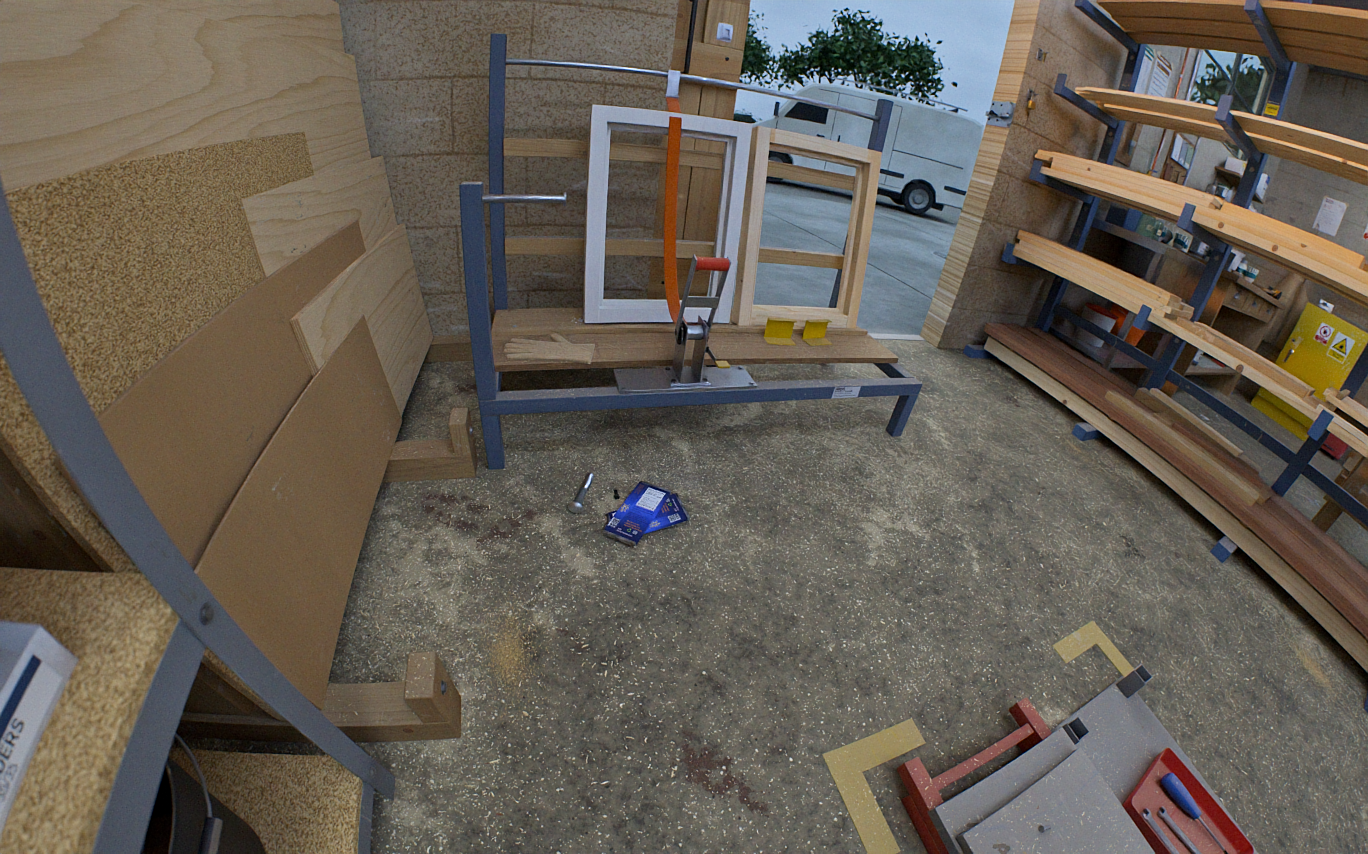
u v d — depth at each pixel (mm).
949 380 1883
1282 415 2345
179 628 215
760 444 1324
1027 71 1468
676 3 1129
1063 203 1901
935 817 488
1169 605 894
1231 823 400
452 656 693
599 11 1095
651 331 1338
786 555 987
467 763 554
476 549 892
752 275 1390
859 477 1247
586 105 1244
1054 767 524
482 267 831
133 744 148
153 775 153
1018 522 1146
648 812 539
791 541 1024
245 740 479
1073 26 1374
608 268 1558
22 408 199
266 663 305
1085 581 967
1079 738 587
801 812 552
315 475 649
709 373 1200
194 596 235
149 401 343
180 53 364
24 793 87
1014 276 2080
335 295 797
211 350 453
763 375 1683
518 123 1220
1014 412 1718
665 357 1220
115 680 160
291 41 635
